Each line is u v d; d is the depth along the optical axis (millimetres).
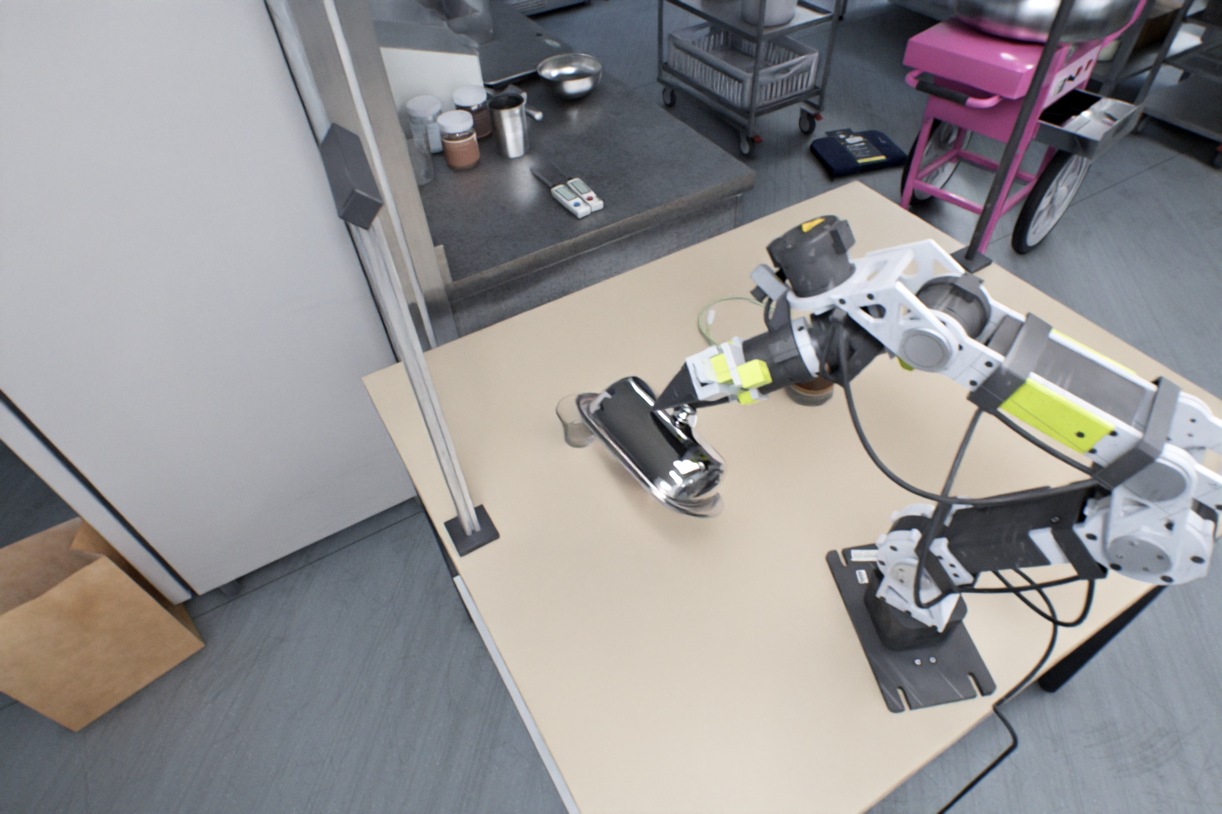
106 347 1292
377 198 563
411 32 1638
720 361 646
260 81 1156
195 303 1325
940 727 802
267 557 1822
